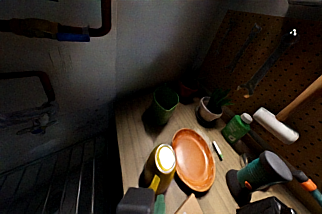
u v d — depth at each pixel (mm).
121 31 347
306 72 293
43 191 468
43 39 247
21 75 237
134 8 332
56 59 280
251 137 419
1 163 354
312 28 282
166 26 430
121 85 468
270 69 356
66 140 451
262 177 241
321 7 280
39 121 233
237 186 286
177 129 423
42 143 397
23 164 401
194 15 480
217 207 268
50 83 284
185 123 455
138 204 86
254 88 359
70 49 285
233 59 416
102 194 498
